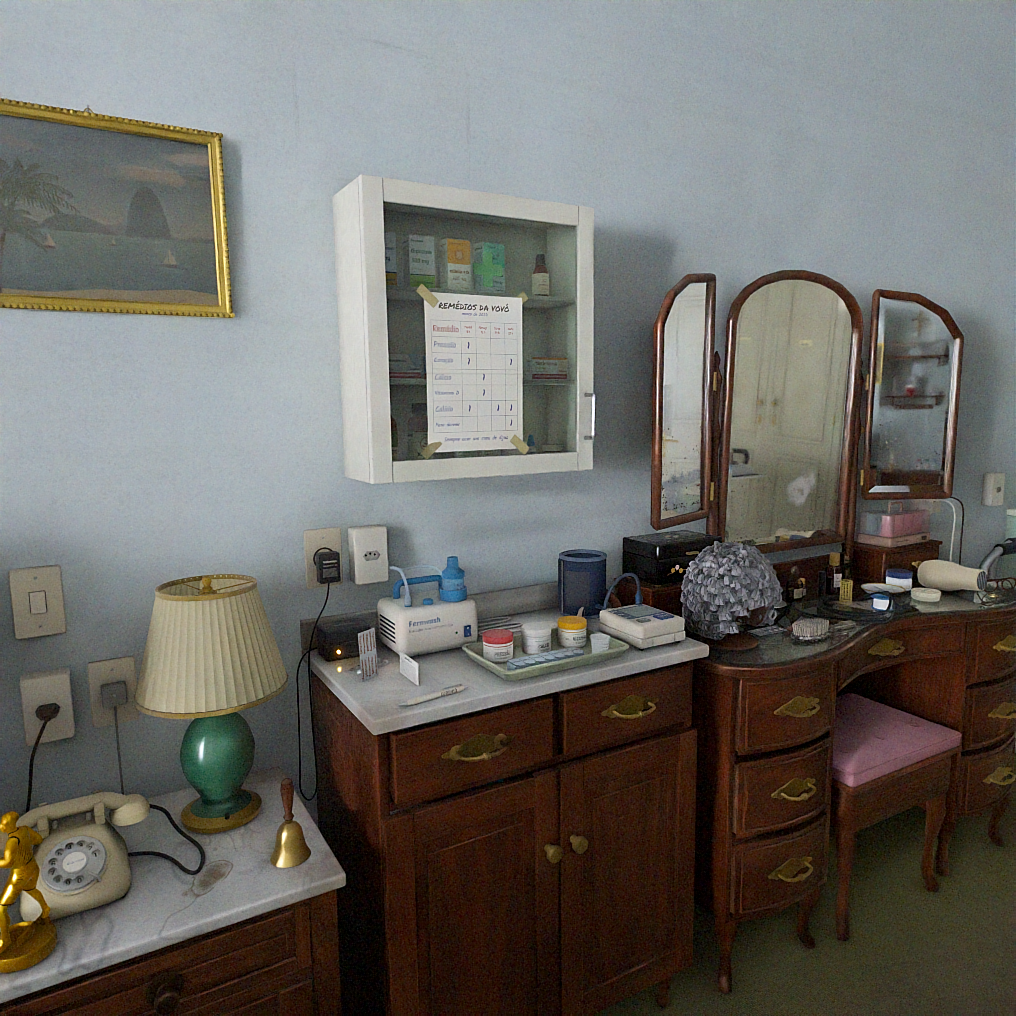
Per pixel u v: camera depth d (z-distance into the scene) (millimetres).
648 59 1797
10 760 1312
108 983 1023
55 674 1302
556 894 1423
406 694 1290
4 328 1236
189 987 1078
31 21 1209
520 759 1350
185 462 1394
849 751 1876
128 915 1078
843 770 1801
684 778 1557
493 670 1371
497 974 1378
